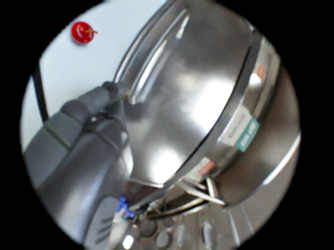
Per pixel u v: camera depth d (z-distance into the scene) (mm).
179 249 316
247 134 168
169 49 100
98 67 75
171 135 181
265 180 134
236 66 109
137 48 100
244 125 164
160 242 409
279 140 141
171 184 279
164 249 314
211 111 162
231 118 164
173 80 129
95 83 88
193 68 119
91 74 72
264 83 769
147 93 137
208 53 101
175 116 161
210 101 151
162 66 116
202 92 142
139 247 919
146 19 58
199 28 72
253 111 1097
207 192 492
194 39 87
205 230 298
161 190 308
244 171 302
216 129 186
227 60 104
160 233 483
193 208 471
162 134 177
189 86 135
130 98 99
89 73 69
